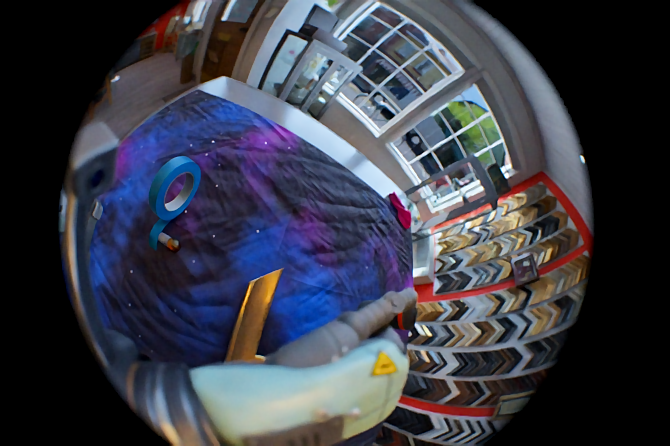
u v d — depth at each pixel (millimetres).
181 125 192
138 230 114
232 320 174
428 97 975
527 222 587
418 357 876
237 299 192
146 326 77
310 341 54
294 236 288
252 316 180
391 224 511
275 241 263
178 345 102
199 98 228
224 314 171
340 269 323
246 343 158
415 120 1249
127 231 96
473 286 927
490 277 802
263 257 241
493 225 1032
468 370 423
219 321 162
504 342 328
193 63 678
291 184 324
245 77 876
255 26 385
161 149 158
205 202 206
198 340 128
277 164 319
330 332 60
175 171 115
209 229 200
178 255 156
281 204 294
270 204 280
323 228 334
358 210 426
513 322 353
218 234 207
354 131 1720
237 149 270
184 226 174
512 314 408
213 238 200
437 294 1251
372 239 419
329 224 347
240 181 257
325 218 346
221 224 215
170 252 148
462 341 667
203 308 155
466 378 384
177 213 162
